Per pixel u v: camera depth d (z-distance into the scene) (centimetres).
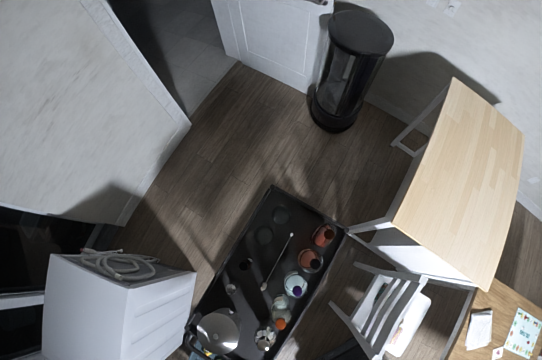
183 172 191.8
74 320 79.8
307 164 191.6
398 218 83.6
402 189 163.8
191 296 161.4
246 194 185.5
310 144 196.5
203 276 168.2
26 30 51.6
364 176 187.8
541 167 129.3
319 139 197.7
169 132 180.9
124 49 102.4
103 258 103.8
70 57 77.9
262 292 91.3
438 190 86.2
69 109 91.5
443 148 91.4
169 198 185.7
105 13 80.0
